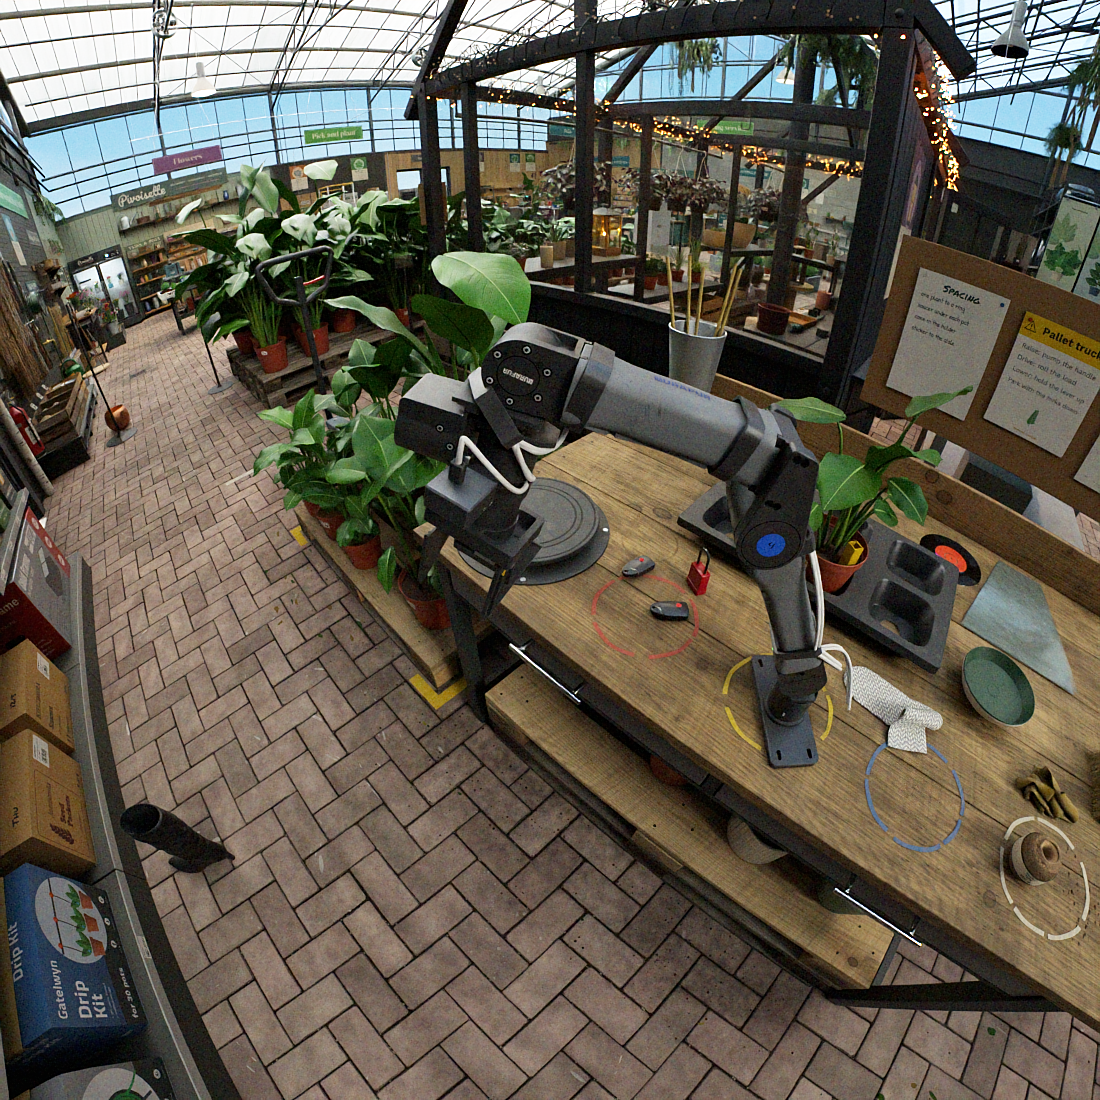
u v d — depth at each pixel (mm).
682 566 853
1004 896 351
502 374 353
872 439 1005
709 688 658
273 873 1026
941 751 529
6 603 1112
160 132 6578
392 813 1213
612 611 776
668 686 665
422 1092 634
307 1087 606
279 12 5360
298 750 1341
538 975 876
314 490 1586
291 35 6041
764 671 661
